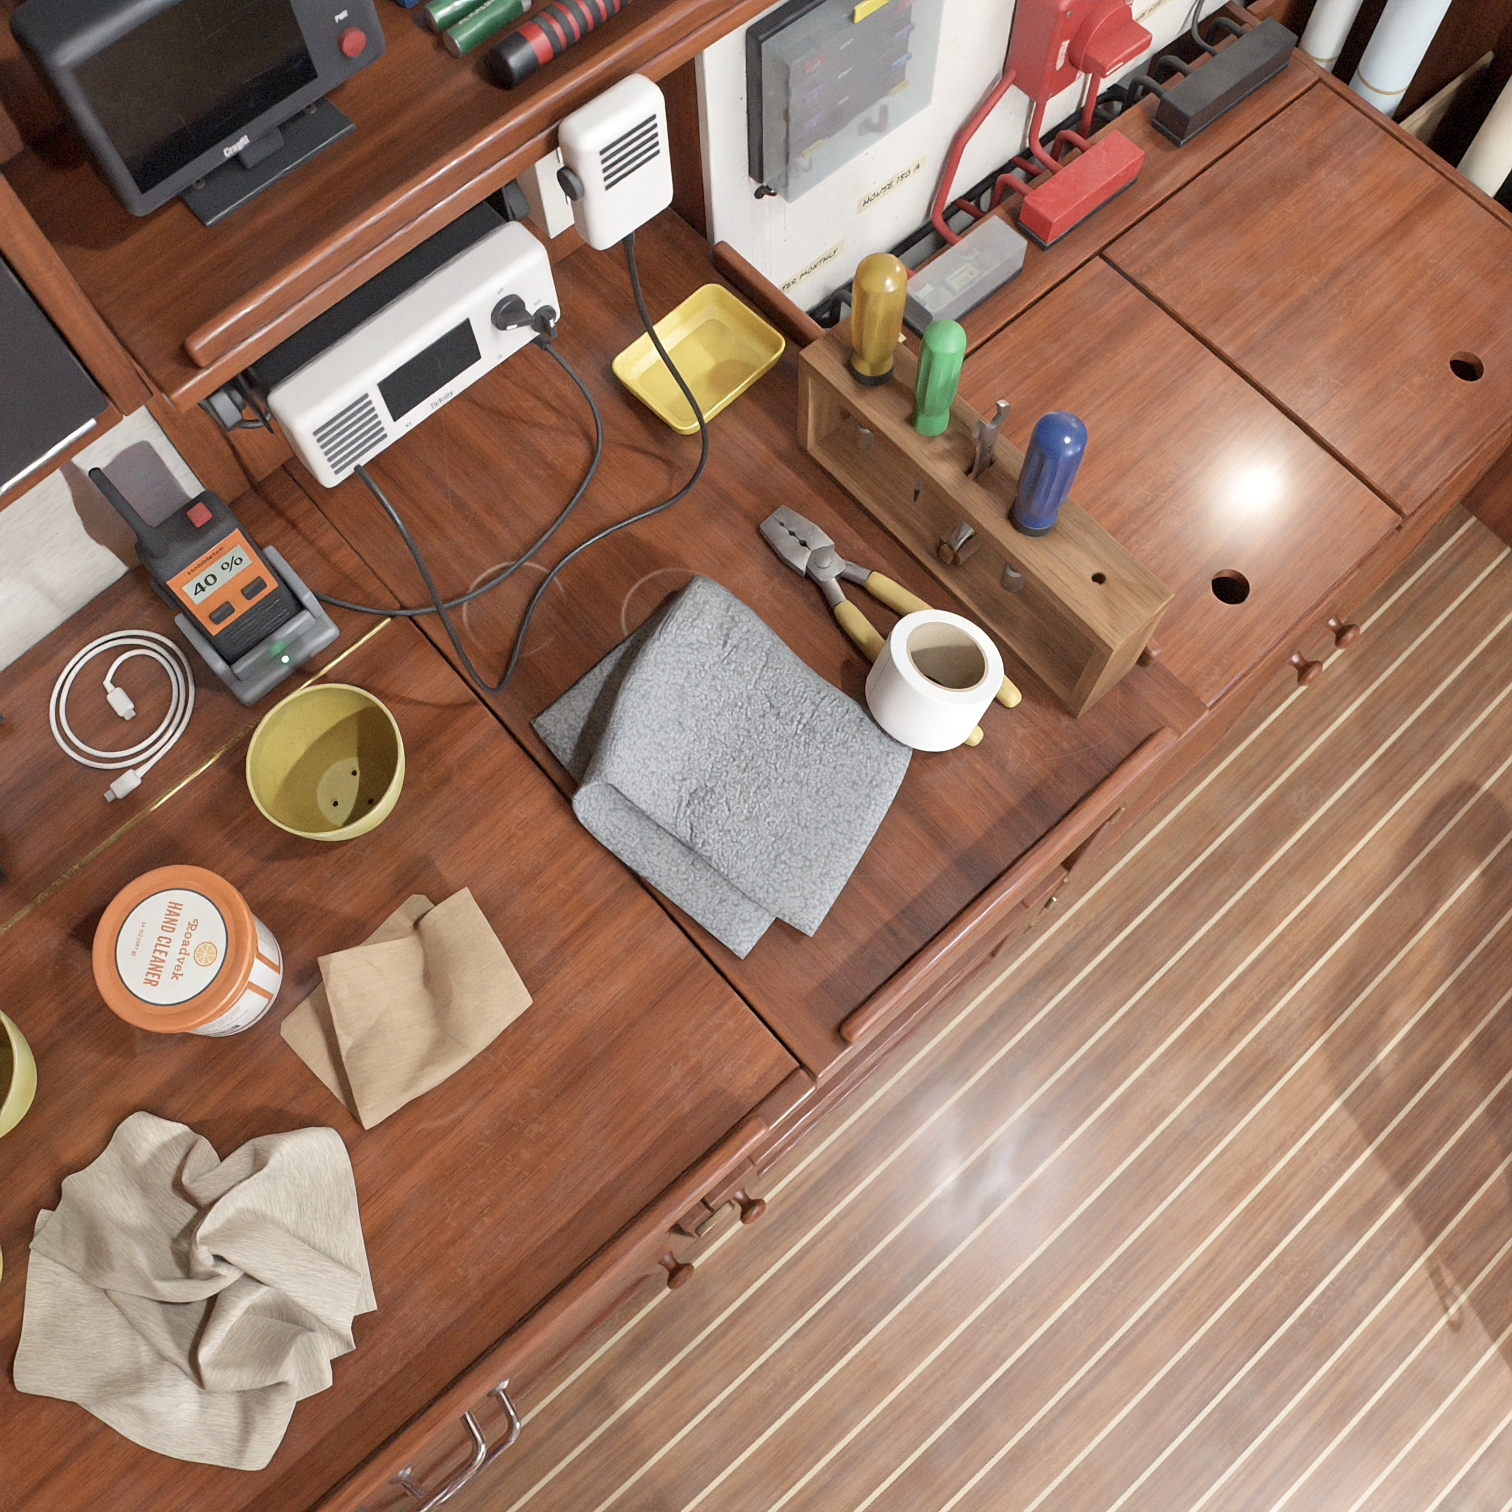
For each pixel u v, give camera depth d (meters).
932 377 0.819
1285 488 1.200
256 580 0.882
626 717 0.881
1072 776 0.926
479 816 0.923
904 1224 1.596
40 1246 0.828
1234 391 1.232
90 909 0.906
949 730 0.890
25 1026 0.881
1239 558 1.178
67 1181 0.834
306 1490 0.790
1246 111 1.339
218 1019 0.826
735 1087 0.864
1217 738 1.571
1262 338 1.251
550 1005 0.882
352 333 0.675
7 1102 0.795
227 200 0.655
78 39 0.530
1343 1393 1.525
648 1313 1.569
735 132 0.986
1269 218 1.296
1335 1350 1.541
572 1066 0.869
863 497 0.985
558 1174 0.848
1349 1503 1.487
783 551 0.970
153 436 0.911
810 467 1.005
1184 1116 1.630
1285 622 1.158
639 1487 1.508
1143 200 1.303
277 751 0.892
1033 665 0.941
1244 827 1.744
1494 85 1.423
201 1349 0.783
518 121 0.651
